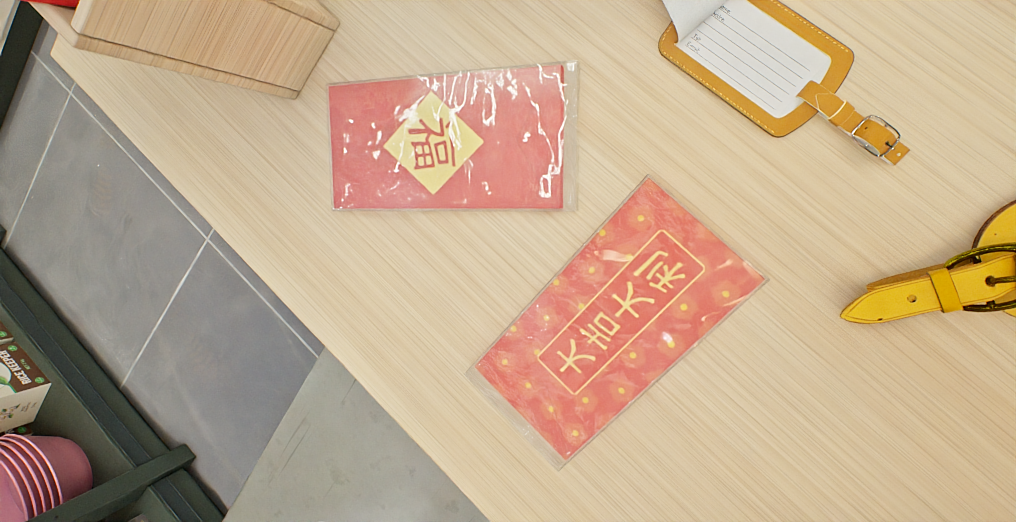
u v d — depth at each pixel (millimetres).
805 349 315
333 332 430
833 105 287
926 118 282
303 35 374
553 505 382
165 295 1498
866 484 312
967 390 290
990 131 273
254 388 1427
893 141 281
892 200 291
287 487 626
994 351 284
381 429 570
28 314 1561
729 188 318
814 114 295
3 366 1451
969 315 286
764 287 318
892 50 283
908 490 305
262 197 438
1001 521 292
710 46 310
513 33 351
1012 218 267
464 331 390
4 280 1591
